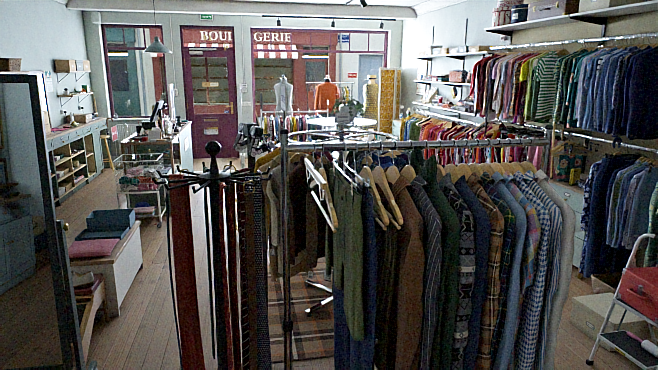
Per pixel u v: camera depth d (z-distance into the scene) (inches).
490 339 53.24
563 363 112.38
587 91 146.27
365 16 326.31
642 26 147.03
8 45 216.95
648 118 129.15
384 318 55.29
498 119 211.23
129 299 141.71
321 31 359.46
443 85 294.08
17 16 226.86
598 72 138.92
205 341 120.21
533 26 195.20
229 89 352.71
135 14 326.65
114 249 134.66
